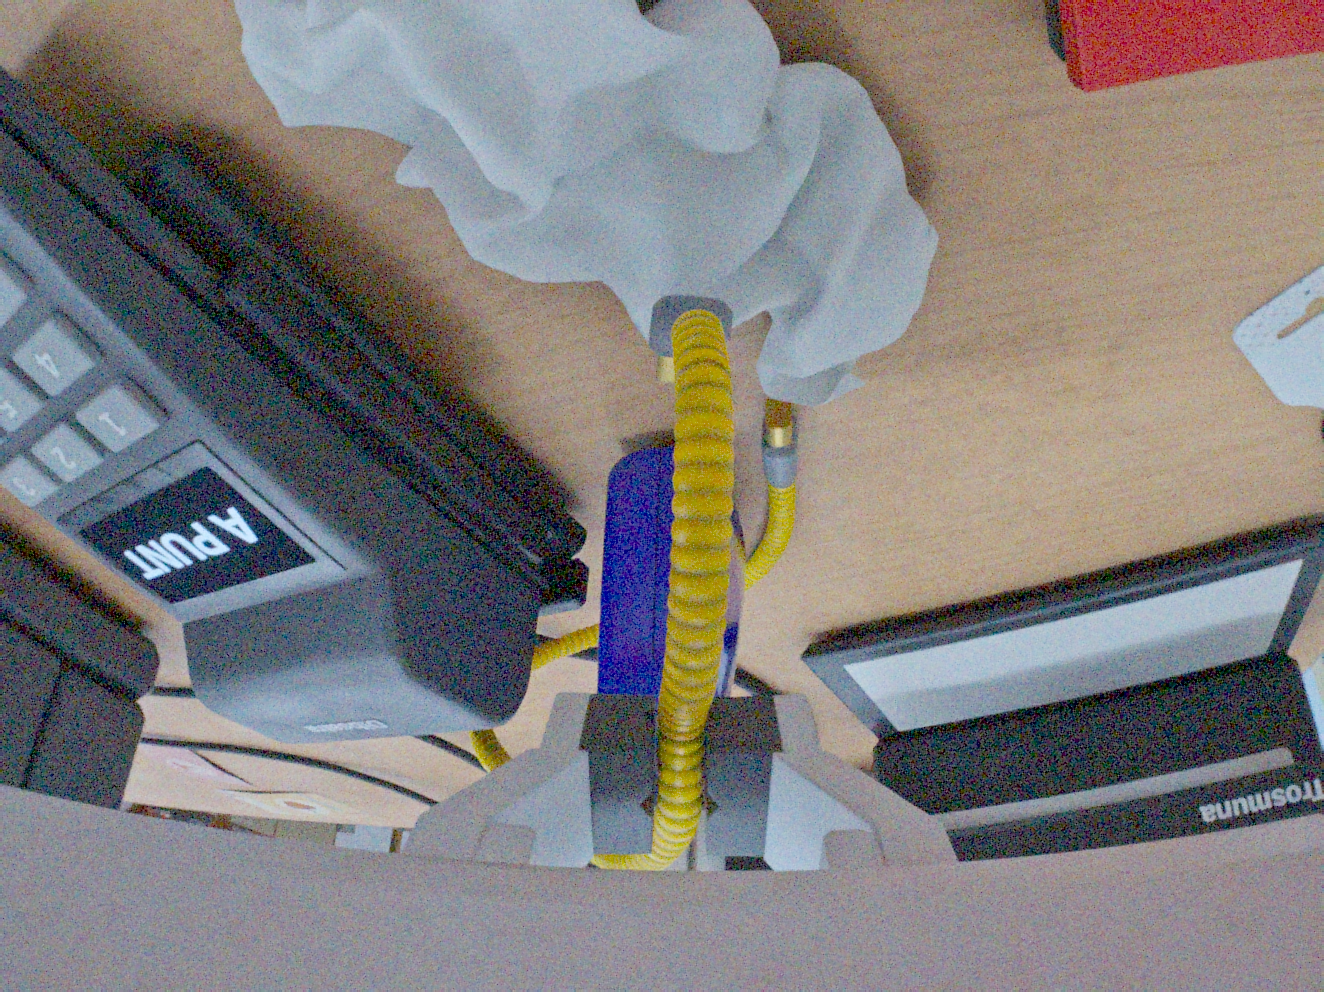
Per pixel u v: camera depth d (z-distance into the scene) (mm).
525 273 129
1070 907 56
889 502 209
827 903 59
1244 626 239
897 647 258
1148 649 255
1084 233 133
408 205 138
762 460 181
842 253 119
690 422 86
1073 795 246
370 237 144
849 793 86
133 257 111
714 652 90
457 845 77
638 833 102
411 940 55
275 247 132
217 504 138
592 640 256
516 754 426
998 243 137
